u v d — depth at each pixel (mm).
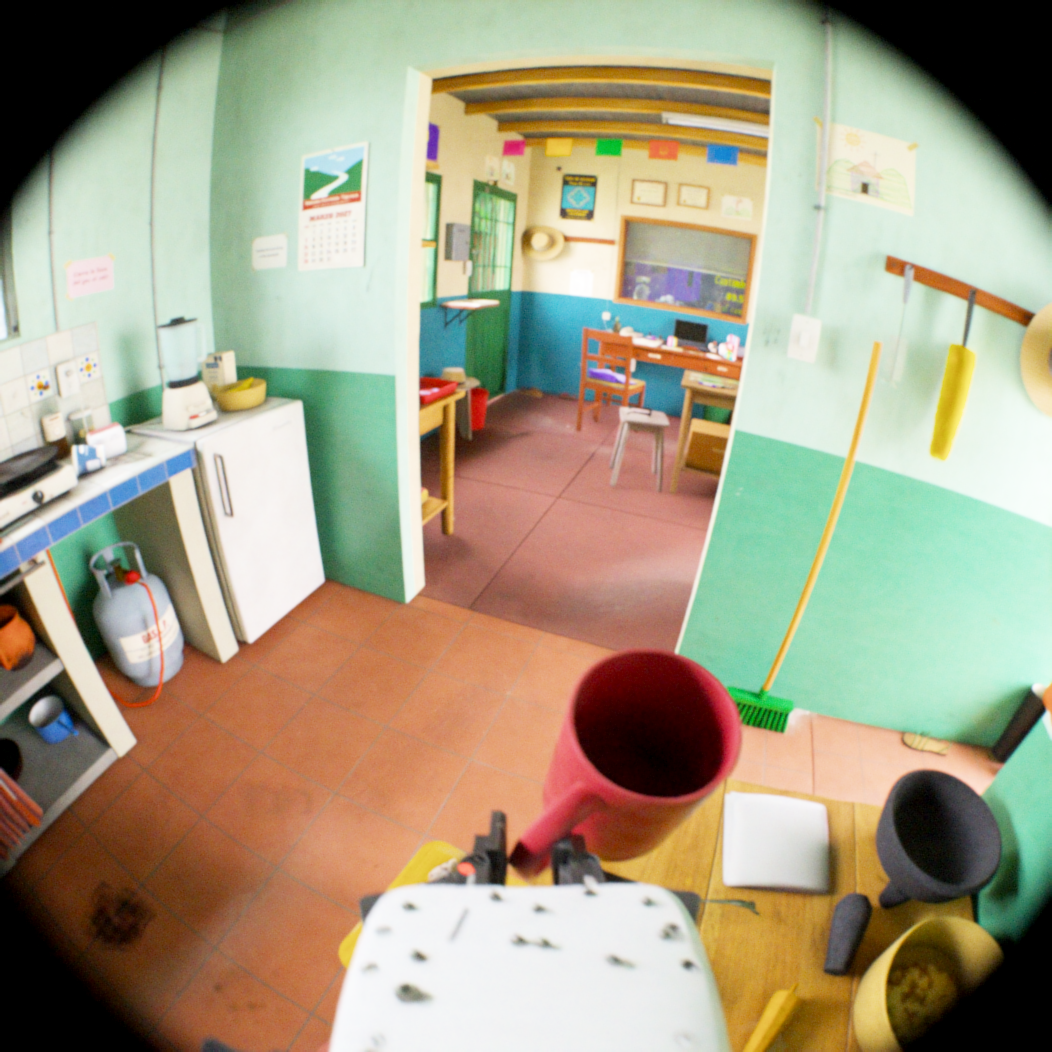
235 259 1678
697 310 4492
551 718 1693
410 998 89
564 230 4505
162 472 1298
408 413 1841
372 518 2026
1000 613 1271
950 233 885
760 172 3581
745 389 1331
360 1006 87
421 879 768
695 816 605
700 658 1791
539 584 2367
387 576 2145
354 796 1362
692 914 145
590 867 173
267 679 1720
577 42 972
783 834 551
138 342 1544
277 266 1633
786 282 1149
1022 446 1041
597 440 4166
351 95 1225
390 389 1725
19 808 845
